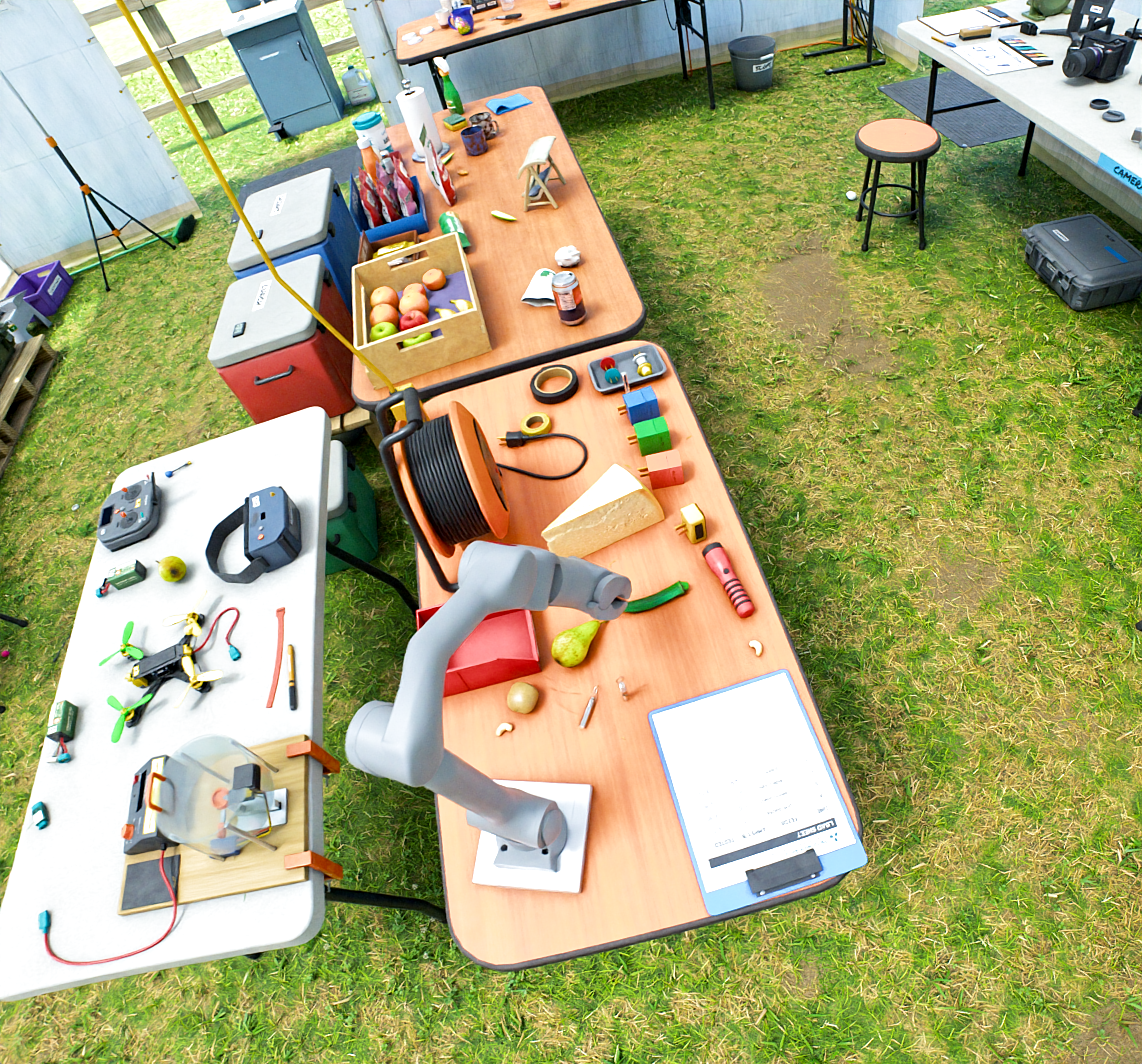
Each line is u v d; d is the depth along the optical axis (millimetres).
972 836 1568
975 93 3688
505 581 778
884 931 1489
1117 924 1391
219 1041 1582
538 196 2136
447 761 739
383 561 2414
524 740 1153
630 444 1458
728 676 1154
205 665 1359
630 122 4118
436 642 693
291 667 1308
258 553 1427
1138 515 1970
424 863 1758
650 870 995
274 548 1433
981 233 2904
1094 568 1902
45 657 2447
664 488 1411
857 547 2105
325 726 2075
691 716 1121
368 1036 1544
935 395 2400
